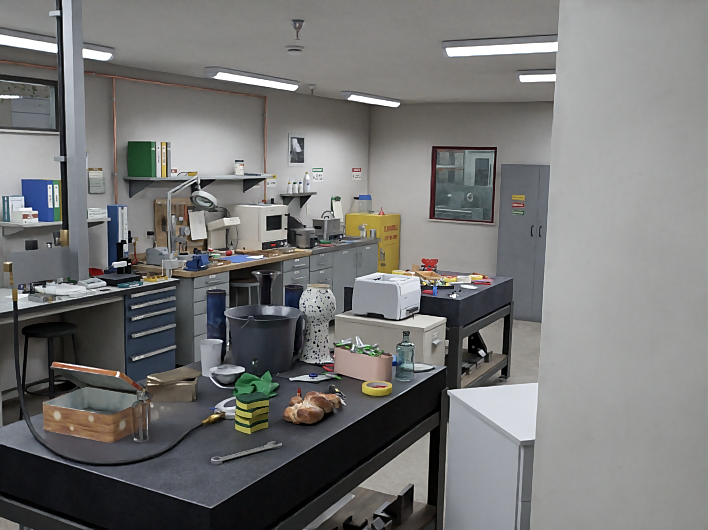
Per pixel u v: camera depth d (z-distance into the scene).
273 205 7.533
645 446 1.400
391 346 5.010
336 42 4.678
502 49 4.375
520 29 4.072
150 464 2.108
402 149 9.796
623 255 1.385
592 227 1.408
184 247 7.007
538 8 3.506
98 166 6.061
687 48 1.295
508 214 8.736
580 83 1.392
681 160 1.318
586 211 1.411
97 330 5.631
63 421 2.314
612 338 1.411
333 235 8.357
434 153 9.619
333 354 3.332
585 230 1.416
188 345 6.183
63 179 2.448
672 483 1.382
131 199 6.402
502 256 8.825
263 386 2.745
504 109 9.091
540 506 1.518
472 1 3.385
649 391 1.386
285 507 2.158
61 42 2.393
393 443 2.772
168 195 6.009
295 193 8.275
